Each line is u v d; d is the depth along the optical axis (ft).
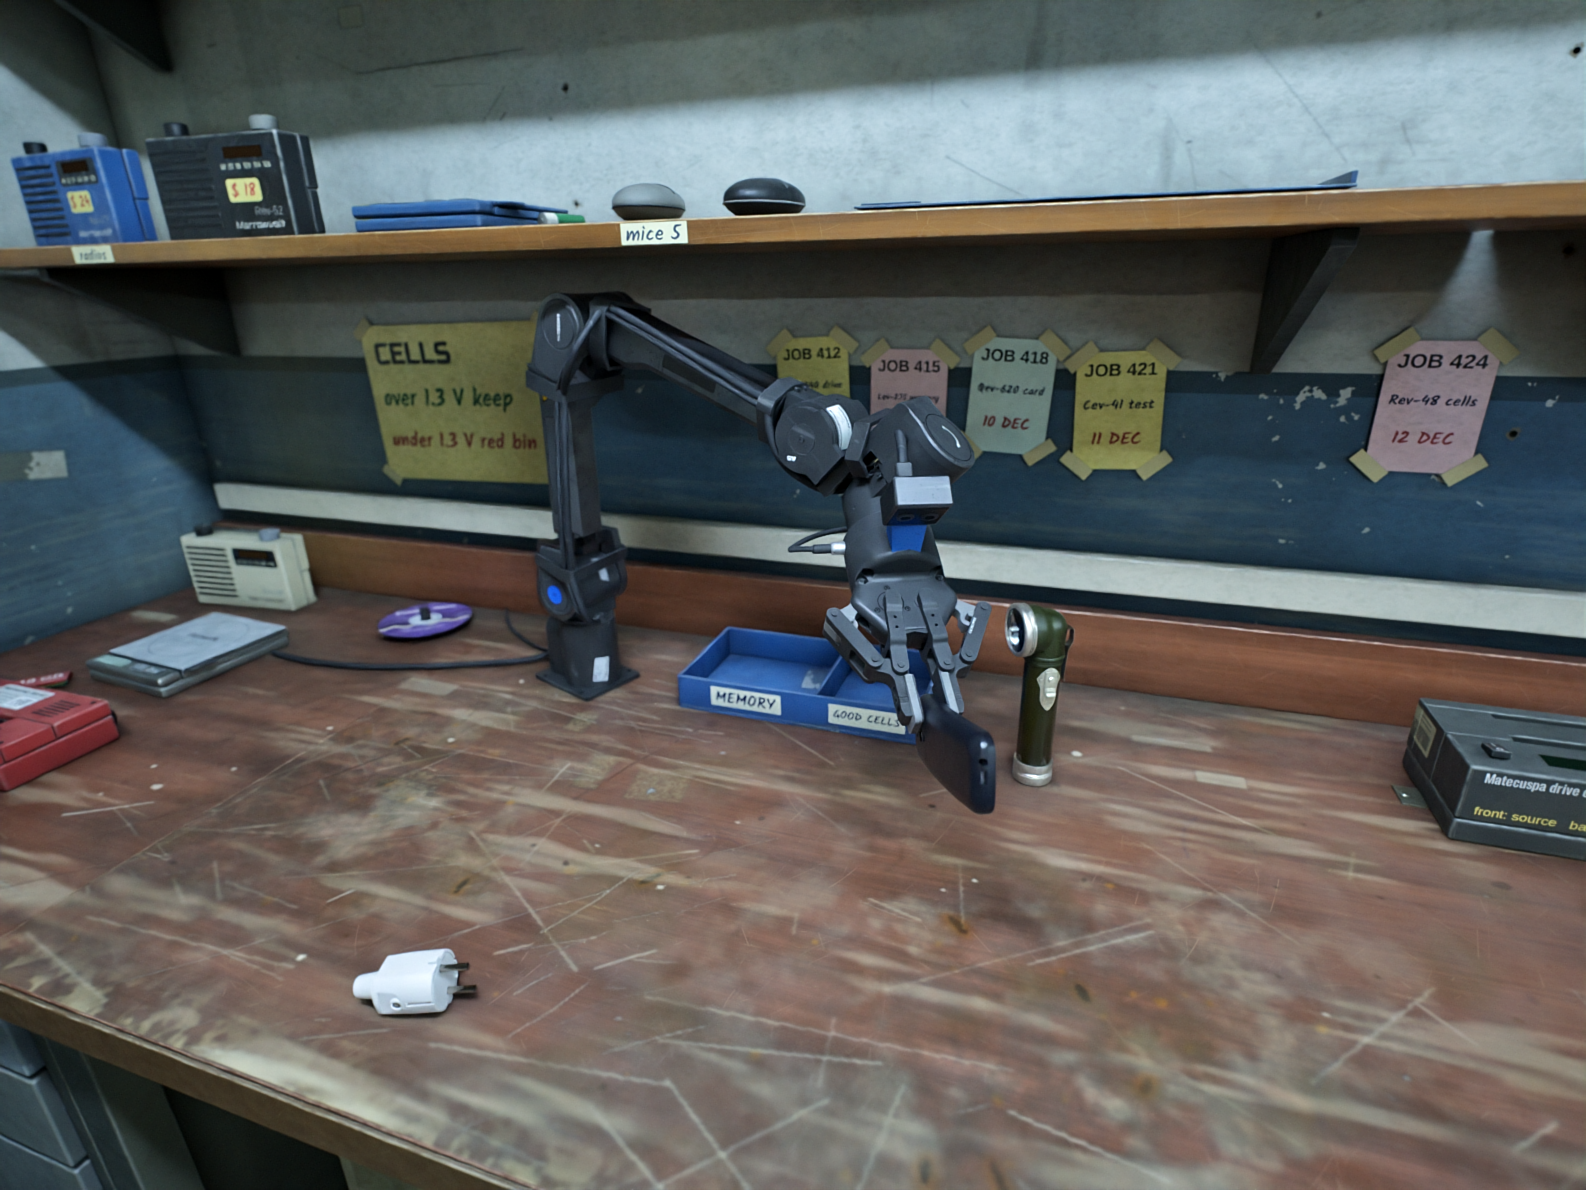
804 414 2.204
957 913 2.006
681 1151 1.472
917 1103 1.549
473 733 2.845
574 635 3.027
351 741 2.810
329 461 4.037
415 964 1.746
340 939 1.963
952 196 2.736
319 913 2.045
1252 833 2.269
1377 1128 1.489
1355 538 2.696
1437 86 2.252
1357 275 2.454
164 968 1.889
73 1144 2.261
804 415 2.205
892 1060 1.635
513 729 2.866
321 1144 1.591
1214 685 2.931
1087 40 2.471
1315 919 1.967
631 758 2.679
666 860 2.208
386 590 4.103
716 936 1.950
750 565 3.468
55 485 3.684
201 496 4.307
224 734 2.869
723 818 2.374
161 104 3.636
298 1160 2.901
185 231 2.968
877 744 2.732
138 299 3.505
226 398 4.116
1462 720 2.355
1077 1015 1.726
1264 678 2.866
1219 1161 1.439
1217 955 1.869
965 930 1.954
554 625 3.153
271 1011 1.772
